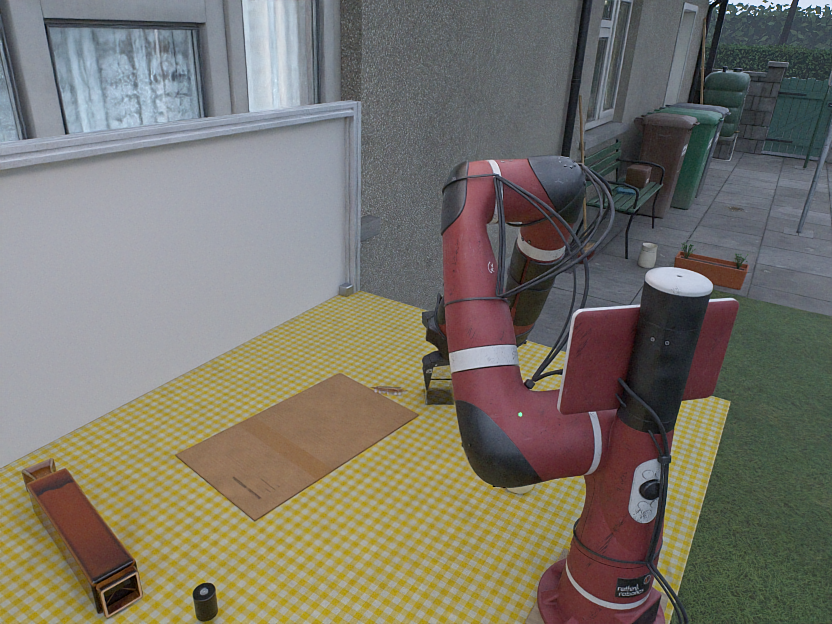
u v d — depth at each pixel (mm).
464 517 1251
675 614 2058
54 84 1496
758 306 4453
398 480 1343
